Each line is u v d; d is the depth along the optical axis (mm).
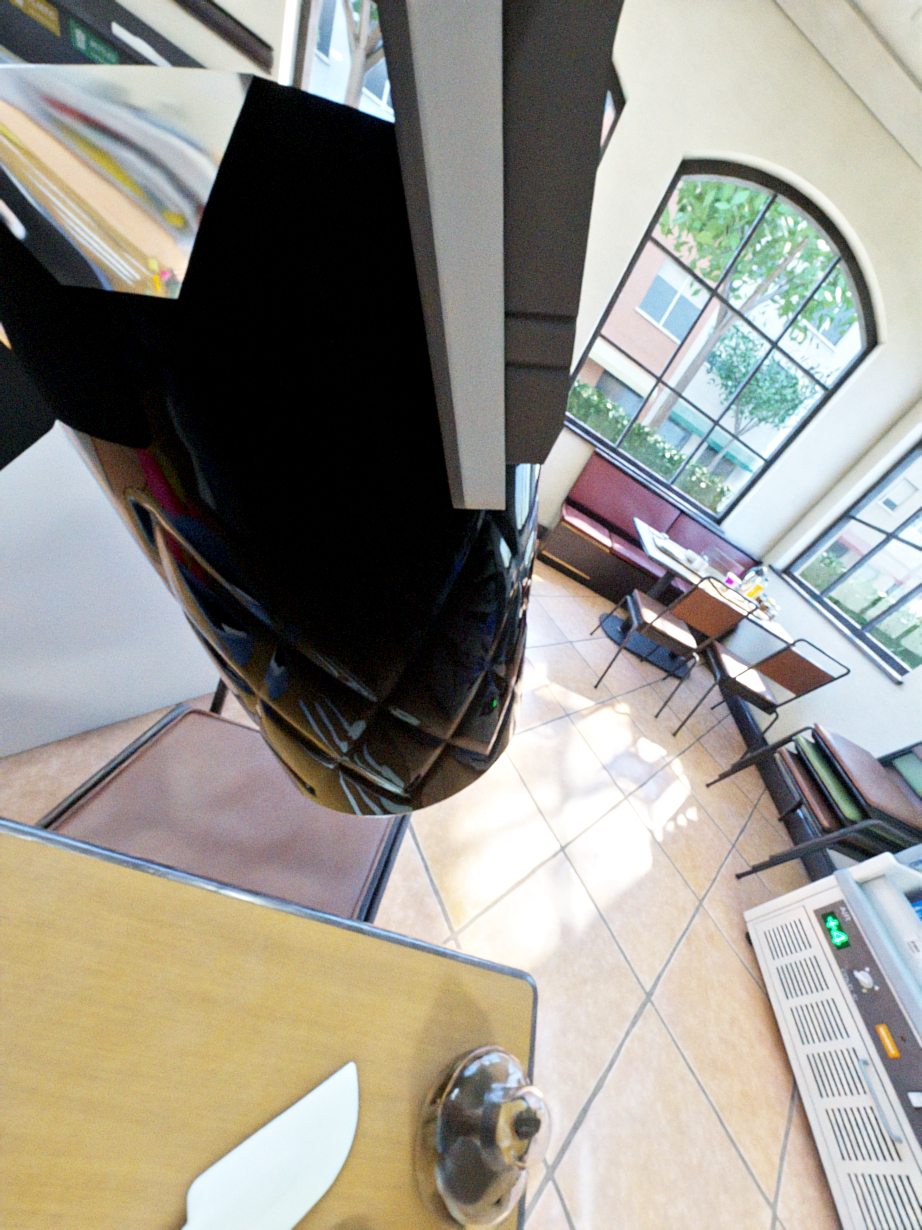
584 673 2183
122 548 682
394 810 111
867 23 1812
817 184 2166
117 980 254
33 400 50
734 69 1972
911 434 2627
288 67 2114
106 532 649
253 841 534
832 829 1427
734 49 1938
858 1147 1028
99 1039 236
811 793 1546
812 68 1952
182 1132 228
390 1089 280
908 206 2186
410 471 56
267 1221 218
